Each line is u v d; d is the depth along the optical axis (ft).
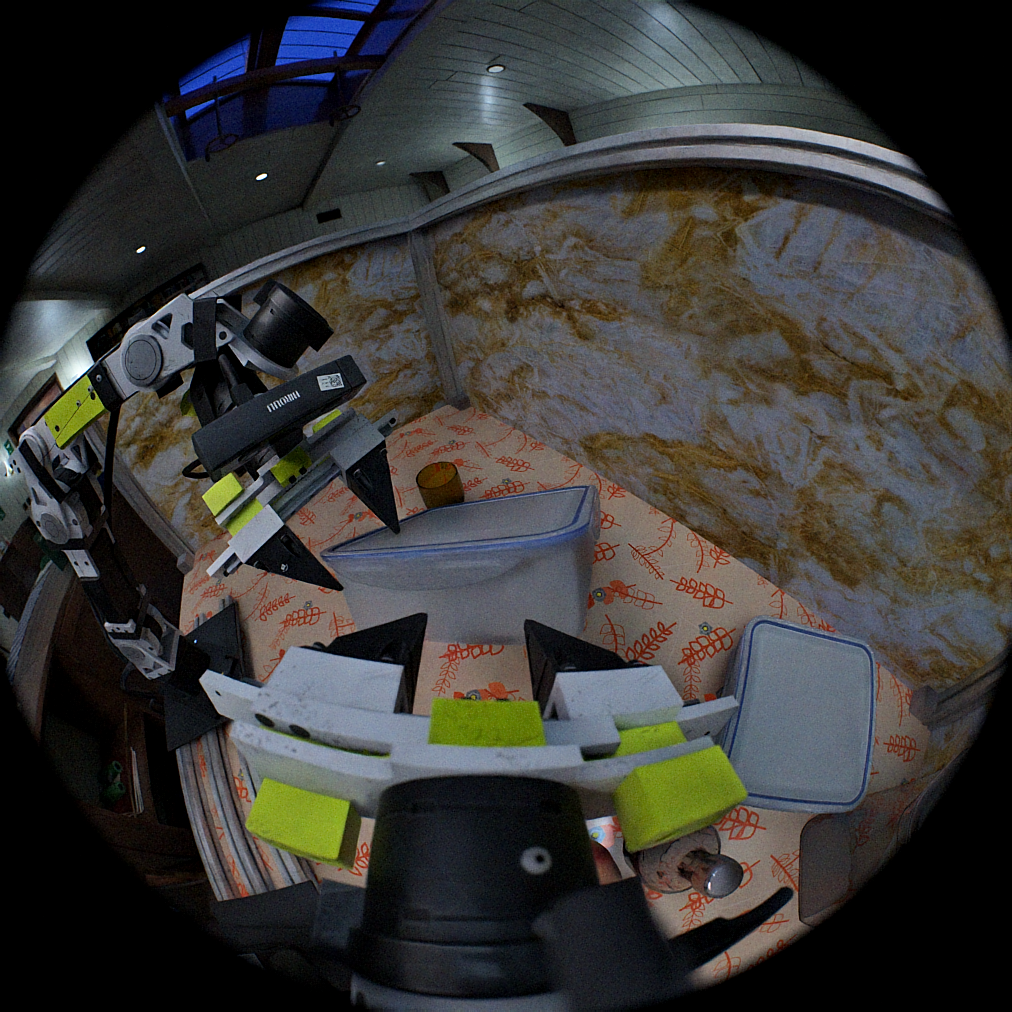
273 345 0.635
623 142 0.649
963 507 0.342
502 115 3.640
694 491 1.487
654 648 1.206
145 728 1.595
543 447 2.380
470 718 0.225
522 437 2.520
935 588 0.480
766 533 1.210
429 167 6.372
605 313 1.362
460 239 1.805
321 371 0.608
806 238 0.508
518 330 1.932
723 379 1.072
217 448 0.435
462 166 6.382
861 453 0.695
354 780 0.185
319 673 0.273
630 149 0.671
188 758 0.792
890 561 0.676
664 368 1.280
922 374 0.385
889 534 0.663
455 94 2.602
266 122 1.813
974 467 0.278
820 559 0.991
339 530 2.030
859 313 0.499
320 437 0.736
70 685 0.844
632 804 0.185
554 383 1.950
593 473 2.088
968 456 0.296
